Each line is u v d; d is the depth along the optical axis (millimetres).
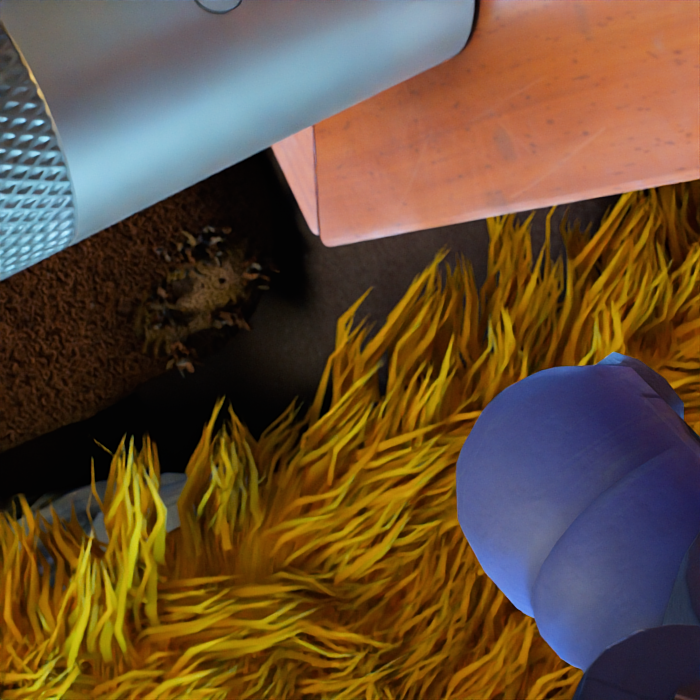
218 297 750
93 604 489
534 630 524
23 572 494
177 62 286
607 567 91
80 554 487
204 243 732
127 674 493
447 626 523
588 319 547
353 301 755
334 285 764
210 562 508
